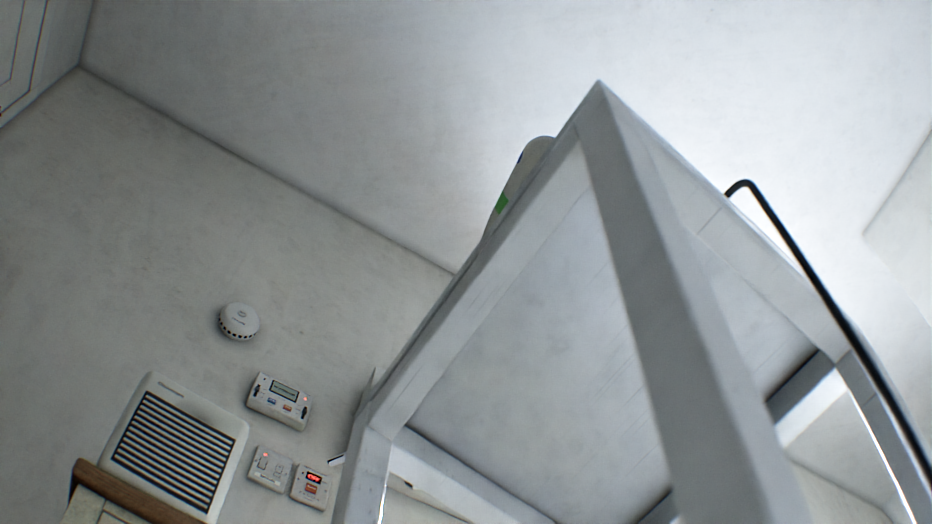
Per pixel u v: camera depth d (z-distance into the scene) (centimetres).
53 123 189.2
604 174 50.3
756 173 234.4
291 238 214.9
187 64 218.0
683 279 35.9
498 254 64.9
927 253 209.8
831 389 72.3
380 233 245.7
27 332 136.9
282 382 166.4
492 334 73.7
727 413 27.6
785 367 75.5
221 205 207.6
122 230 176.6
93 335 148.1
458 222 243.5
